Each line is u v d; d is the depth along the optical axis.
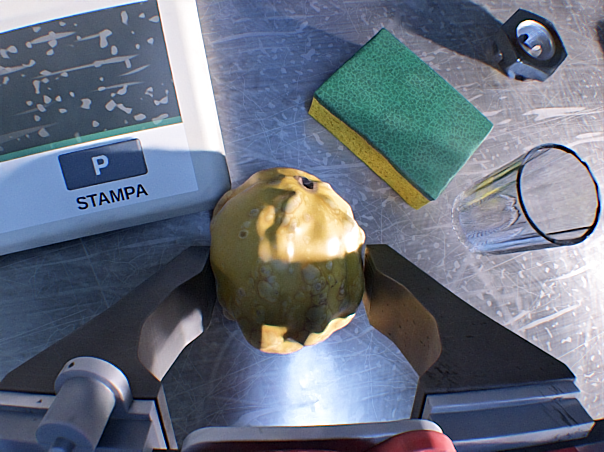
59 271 0.182
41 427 0.067
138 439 0.079
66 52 0.140
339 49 0.220
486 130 0.195
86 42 0.141
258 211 0.133
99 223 0.161
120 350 0.100
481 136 0.194
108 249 0.186
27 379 0.088
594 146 0.229
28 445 0.076
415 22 0.230
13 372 0.090
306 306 0.137
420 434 0.064
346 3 0.227
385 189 0.207
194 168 0.162
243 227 0.132
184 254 0.151
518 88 0.230
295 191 0.143
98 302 0.181
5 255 0.180
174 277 0.135
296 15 0.222
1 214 0.149
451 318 0.114
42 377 0.089
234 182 0.199
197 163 0.161
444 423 0.083
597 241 0.217
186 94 0.154
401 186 0.198
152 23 0.144
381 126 0.188
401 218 0.205
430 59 0.226
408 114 0.191
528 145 0.223
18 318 0.175
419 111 0.192
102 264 0.185
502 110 0.225
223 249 0.137
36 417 0.081
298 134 0.208
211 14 0.216
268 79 0.212
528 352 0.099
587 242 0.216
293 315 0.137
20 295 0.178
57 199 0.153
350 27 0.224
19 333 0.174
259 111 0.208
